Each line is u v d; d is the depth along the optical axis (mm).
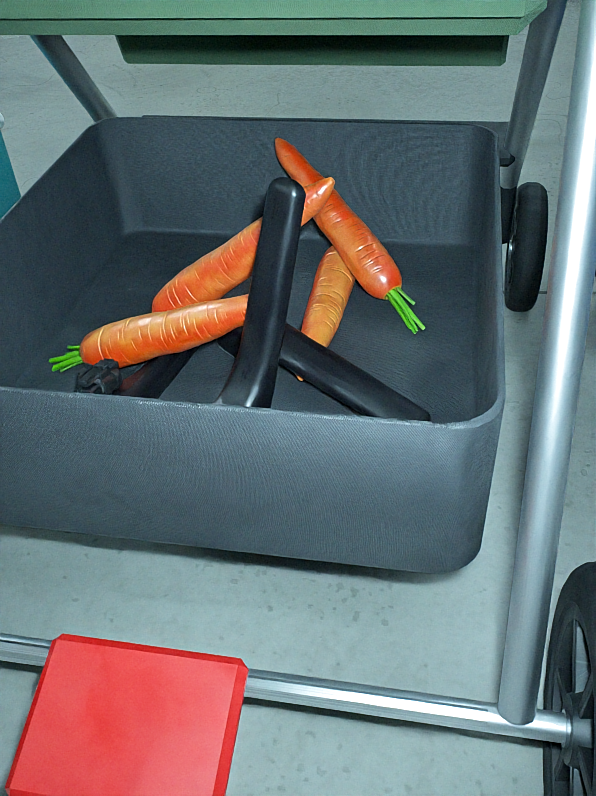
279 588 667
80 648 454
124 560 698
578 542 687
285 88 1564
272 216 492
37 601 670
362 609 647
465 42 732
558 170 1229
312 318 641
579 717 446
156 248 798
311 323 637
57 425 456
